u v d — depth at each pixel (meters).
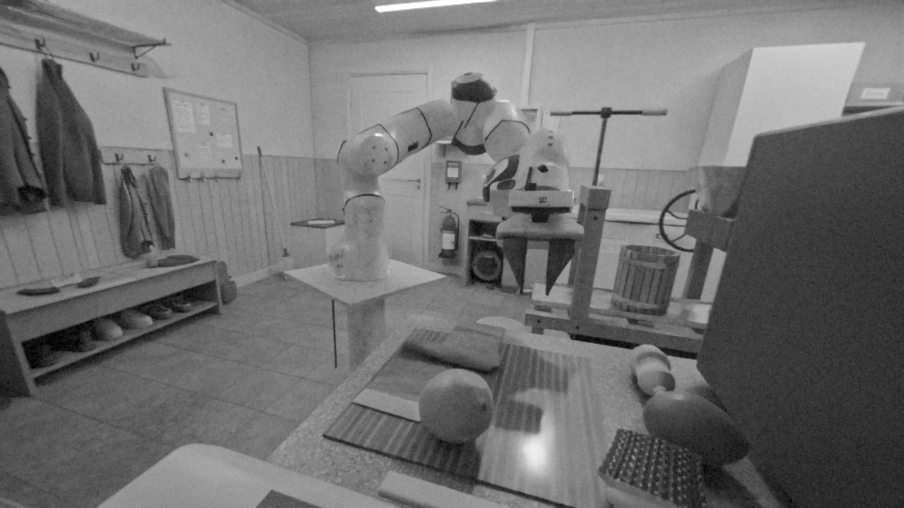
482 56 3.340
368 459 0.313
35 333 1.717
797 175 0.310
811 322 0.274
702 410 0.307
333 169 4.121
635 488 0.236
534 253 3.232
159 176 2.453
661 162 3.126
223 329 2.493
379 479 0.294
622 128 3.148
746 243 0.376
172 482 0.202
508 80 3.326
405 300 3.155
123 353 2.139
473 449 0.325
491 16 3.014
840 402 0.240
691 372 0.473
